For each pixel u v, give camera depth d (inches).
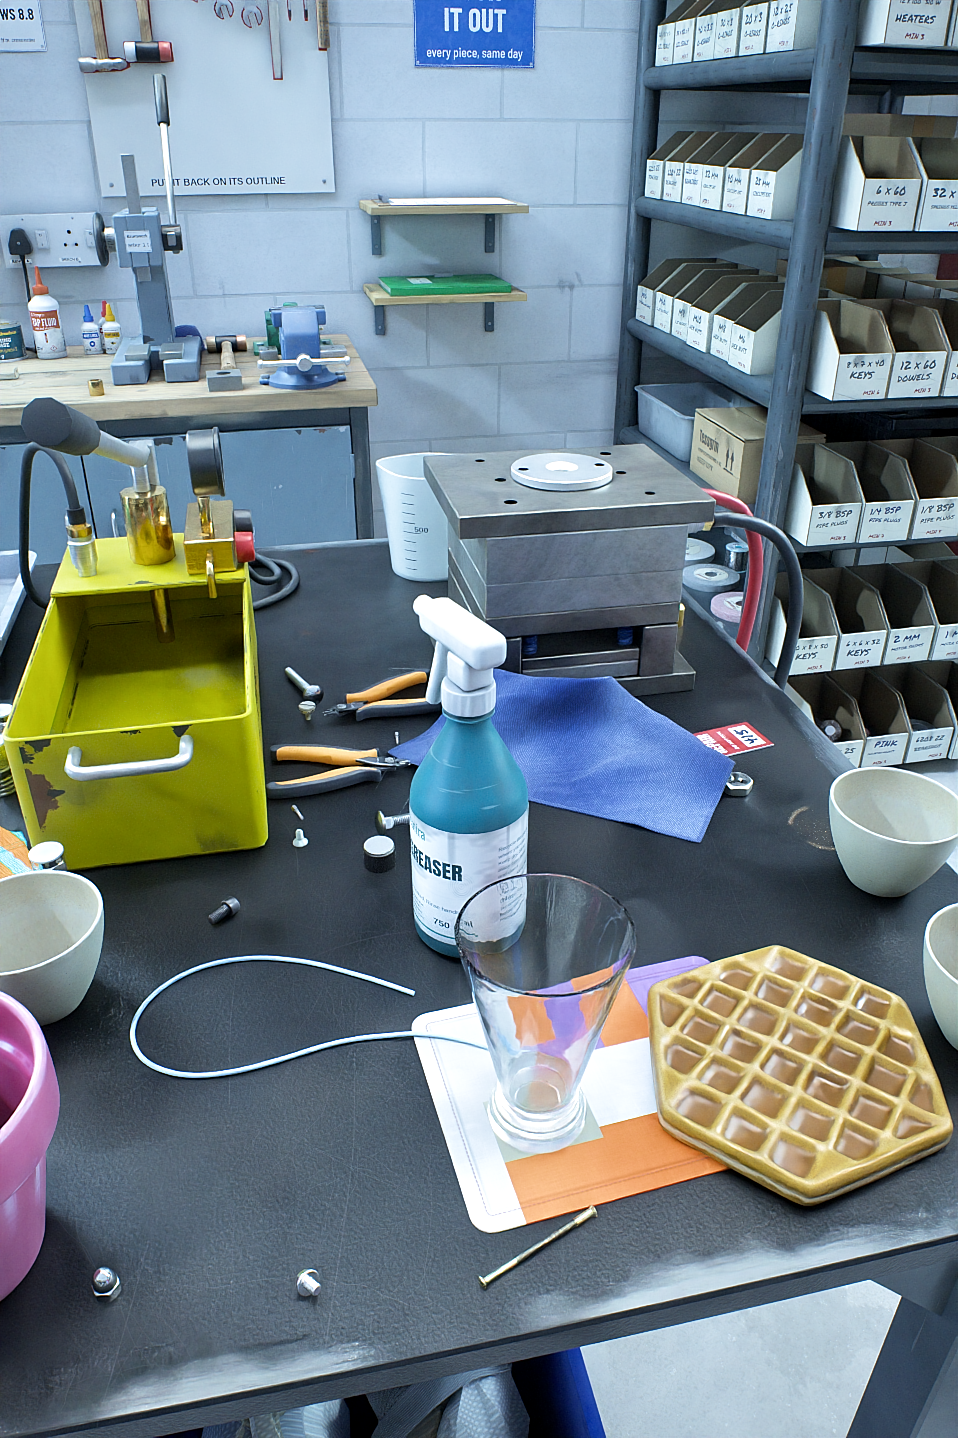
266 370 91.31
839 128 70.47
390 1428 37.45
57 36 90.00
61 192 96.07
